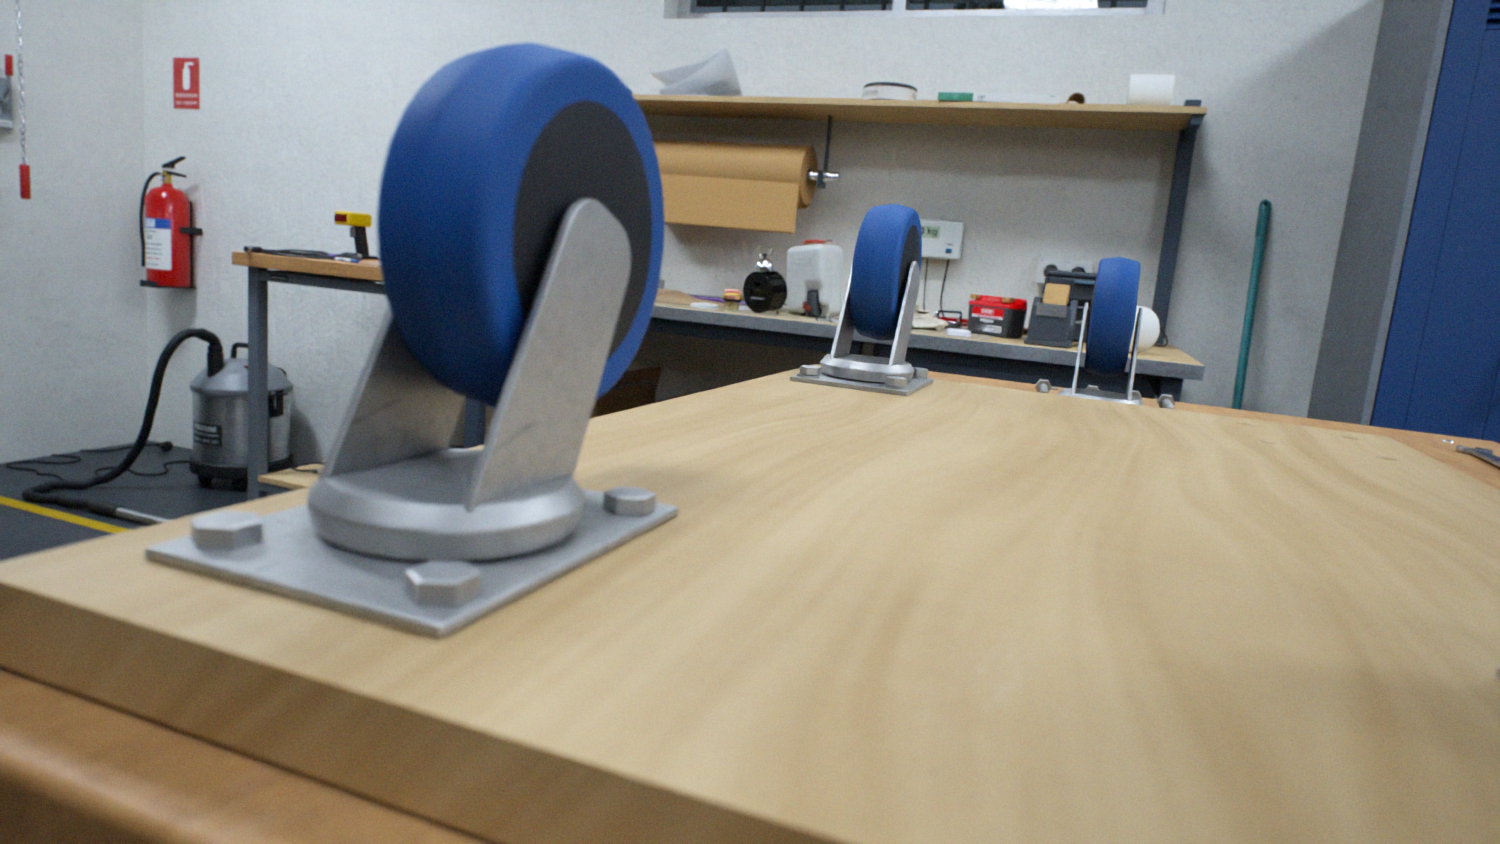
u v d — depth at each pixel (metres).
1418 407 1.916
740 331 2.156
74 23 3.516
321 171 3.516
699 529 0.258
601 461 0.330
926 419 0.499
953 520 0.292
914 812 0.130
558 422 0.233
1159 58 2.453
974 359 1.966
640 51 2.986
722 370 3.017
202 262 3.797
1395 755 0.160
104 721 0.170
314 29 3.448
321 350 3.623
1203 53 2.414
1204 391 2.510
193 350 3.876
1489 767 0.159
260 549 0.203
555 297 0.224
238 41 3.587
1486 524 0.359
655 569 0.222
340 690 0.152
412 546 0.201
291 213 3.595
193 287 3.808
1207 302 2.481
